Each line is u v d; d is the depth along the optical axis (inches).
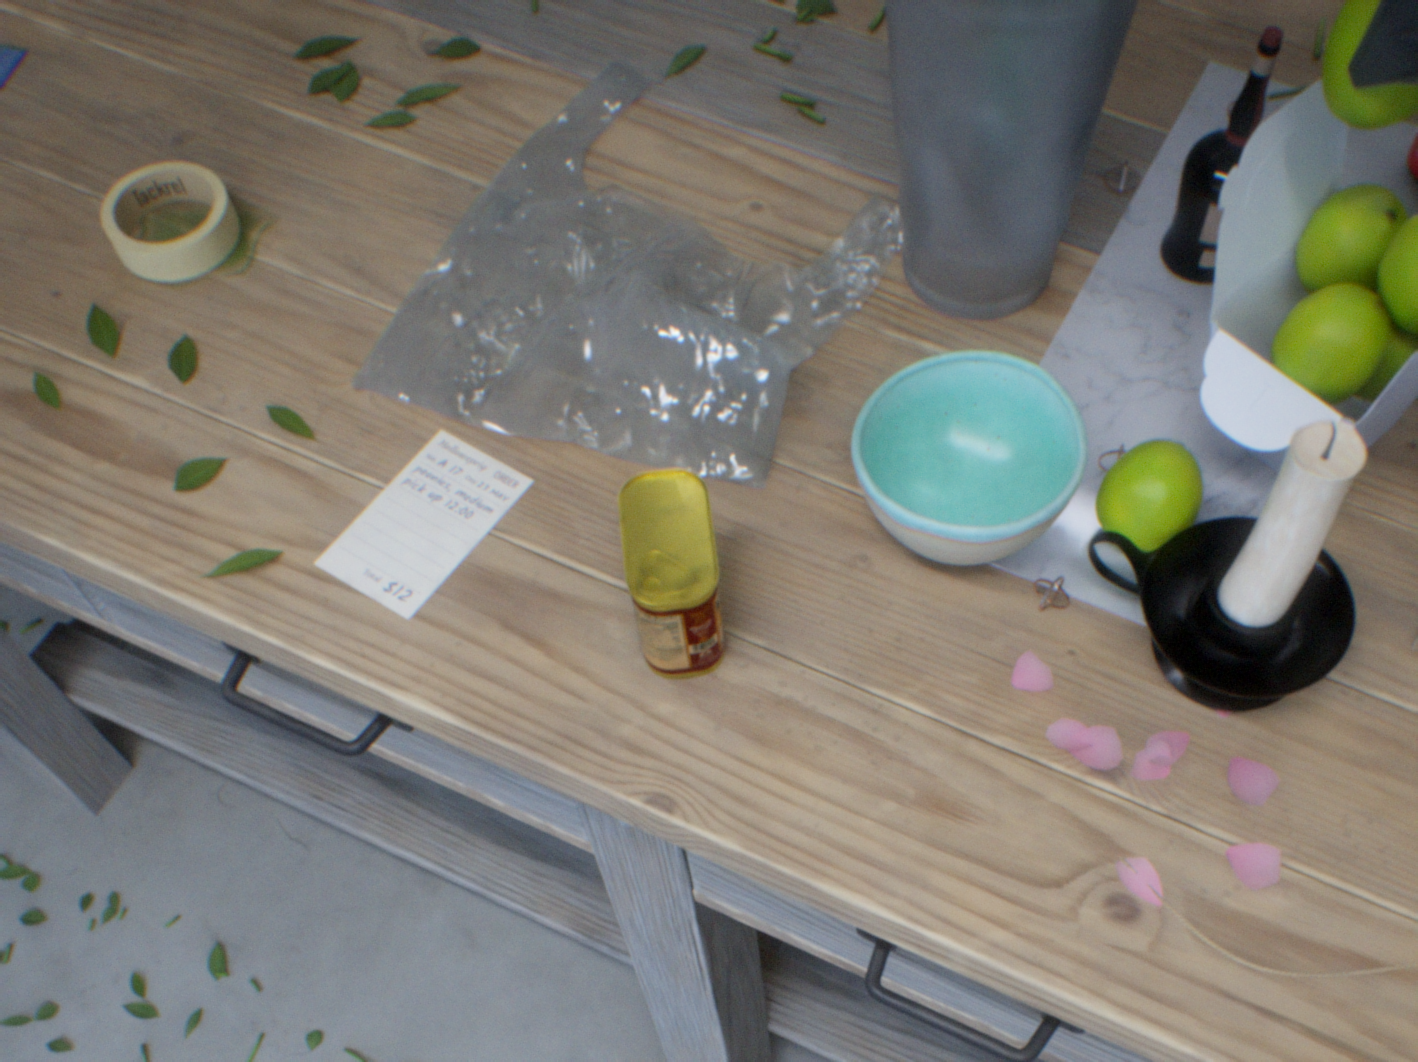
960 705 34.68
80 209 41.36
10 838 73.62
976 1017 39.25
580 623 35.72
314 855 73.03
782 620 35.68
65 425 38.33
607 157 41.90
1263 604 32.05
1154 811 33.65
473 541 36.68
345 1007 69.86
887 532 36.66
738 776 34.01
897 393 35.46
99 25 44.35
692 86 43.00
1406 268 31.54
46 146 42.36
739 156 41.85
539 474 37.51
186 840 73.45
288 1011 69.82
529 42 43.82
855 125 42.28
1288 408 33.60
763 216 40.93
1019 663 34.92
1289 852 33.08
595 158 41.90
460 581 36.24
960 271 37.74
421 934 71.29
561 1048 68.93
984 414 36.22
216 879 72.58
